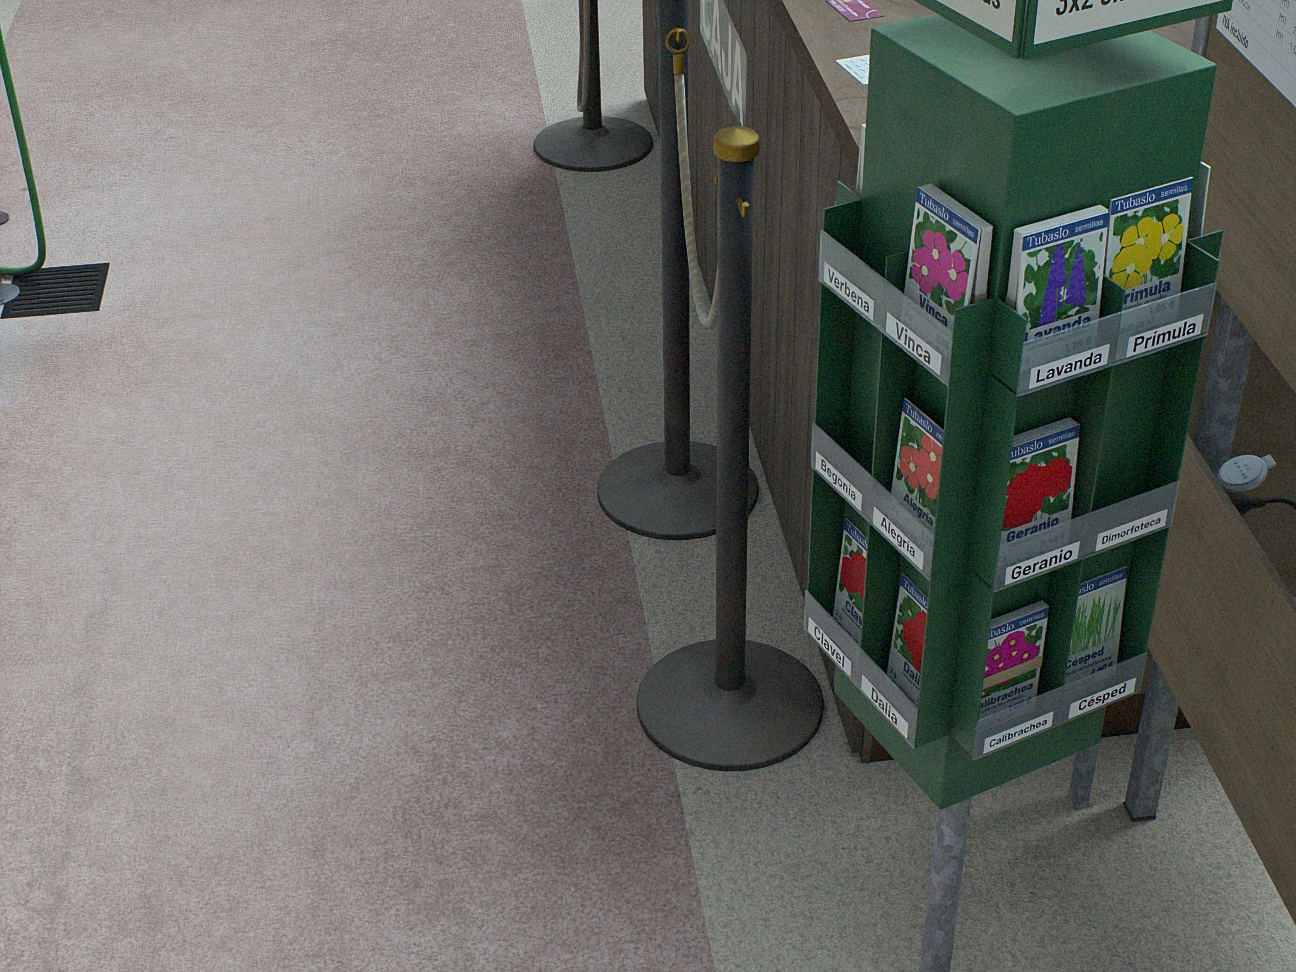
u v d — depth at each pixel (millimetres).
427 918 2418
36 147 4372
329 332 3642
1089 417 1381
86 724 2735
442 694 2773
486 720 2725
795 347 2778
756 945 2370
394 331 3640
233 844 2531
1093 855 2483
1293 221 1734
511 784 2616
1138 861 2472
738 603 2601
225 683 2802
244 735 2708
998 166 1245
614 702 2751
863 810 2560
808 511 2793
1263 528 2470
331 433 3351
